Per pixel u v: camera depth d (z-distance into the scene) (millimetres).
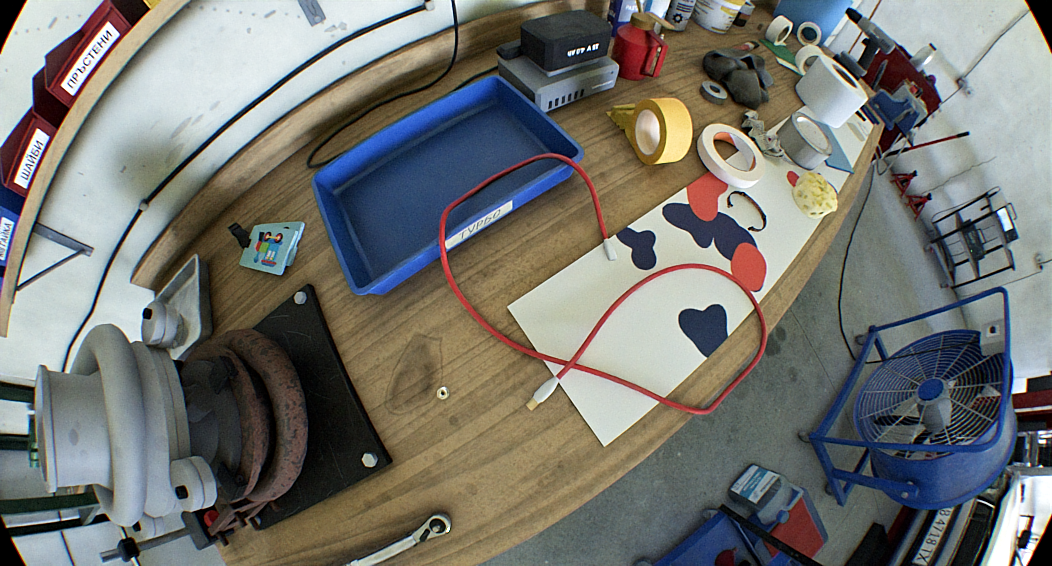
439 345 283
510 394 268
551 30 281
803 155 333
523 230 320
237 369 175
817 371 1040
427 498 237
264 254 305
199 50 162
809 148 316
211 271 314
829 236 319
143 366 96
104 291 214
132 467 56
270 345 224
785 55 483
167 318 122
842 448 901
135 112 137
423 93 398
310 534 215
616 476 242
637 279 298
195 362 168
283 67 271
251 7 172
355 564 195
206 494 90
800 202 321
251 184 353
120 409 61
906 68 461
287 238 311
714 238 312
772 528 710
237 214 342
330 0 236
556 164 344
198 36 147
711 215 322
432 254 288
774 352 1082
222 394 161
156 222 263
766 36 490
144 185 210
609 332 282
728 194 332
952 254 1073
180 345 275
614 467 245
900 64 480
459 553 219
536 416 262
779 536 686
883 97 418
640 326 283
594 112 377
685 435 999
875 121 437
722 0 401
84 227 136
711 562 721
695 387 266
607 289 295
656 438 252
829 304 1140
